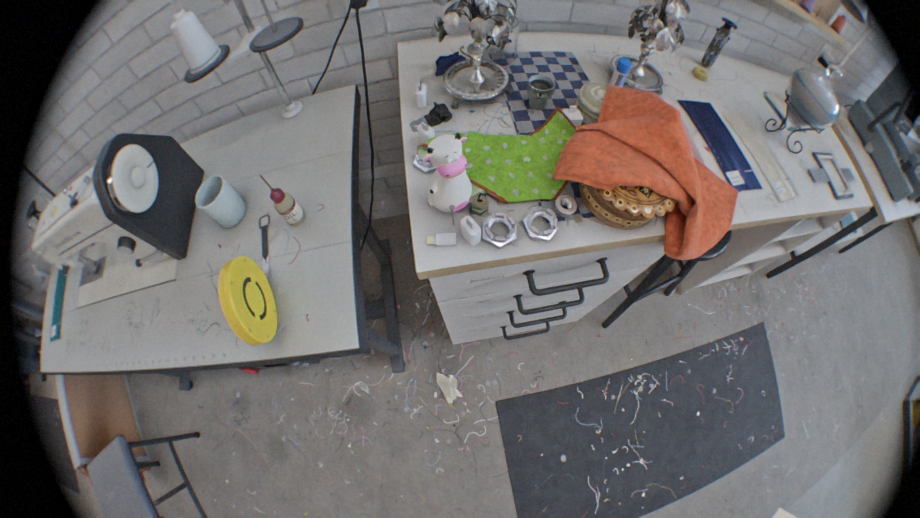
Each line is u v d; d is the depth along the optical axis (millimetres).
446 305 640
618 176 405
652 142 418
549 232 454
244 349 443
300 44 572
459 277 504
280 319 462
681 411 1127
